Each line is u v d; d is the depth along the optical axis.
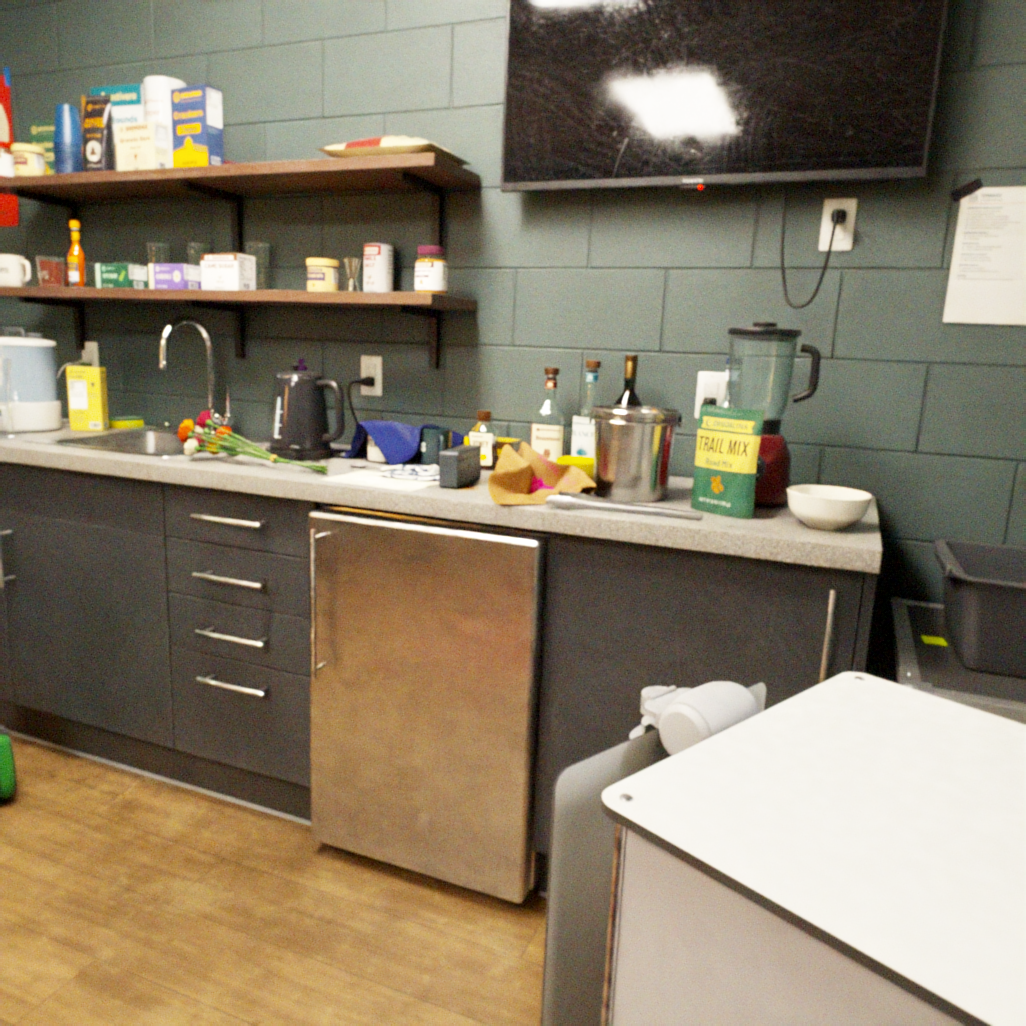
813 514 1.497
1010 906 0.532
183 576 2.039
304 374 2.104
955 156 1.762
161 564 2.060
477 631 1.696
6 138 2.792
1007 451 1.817
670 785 0.664
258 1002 1.535
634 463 1.701
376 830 1.887
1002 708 1.284
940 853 0.586
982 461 1.839
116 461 2.006
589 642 1.647
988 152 1.738
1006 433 1.812
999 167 1.735
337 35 2.266
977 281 1.779
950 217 1.784
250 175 2.161
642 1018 0.653
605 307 2.107
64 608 2.225
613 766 0.788
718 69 1.830
